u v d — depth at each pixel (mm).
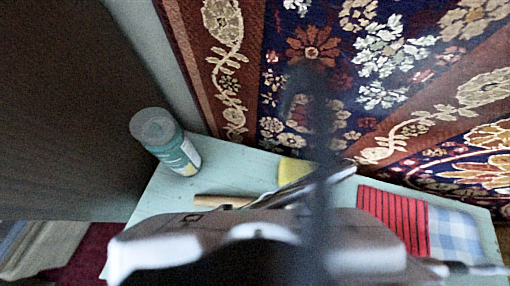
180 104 507
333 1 203
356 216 155
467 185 502
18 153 227
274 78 321
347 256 108
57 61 239
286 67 294
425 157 420
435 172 470
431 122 322
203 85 385
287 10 224
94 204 348
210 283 56
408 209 452
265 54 285
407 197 470
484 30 195
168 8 257
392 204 454
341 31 226
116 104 337
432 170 464
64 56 245
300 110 373
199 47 305
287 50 268
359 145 437
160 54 357
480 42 205
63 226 927
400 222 439
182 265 72
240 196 435
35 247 836
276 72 308
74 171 295
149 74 421
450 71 238
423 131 346
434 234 435
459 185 512
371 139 404
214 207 421
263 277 55
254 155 478
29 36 211
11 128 215
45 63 229
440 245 427
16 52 204
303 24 232
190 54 320
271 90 348
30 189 248
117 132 354
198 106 454
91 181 329
